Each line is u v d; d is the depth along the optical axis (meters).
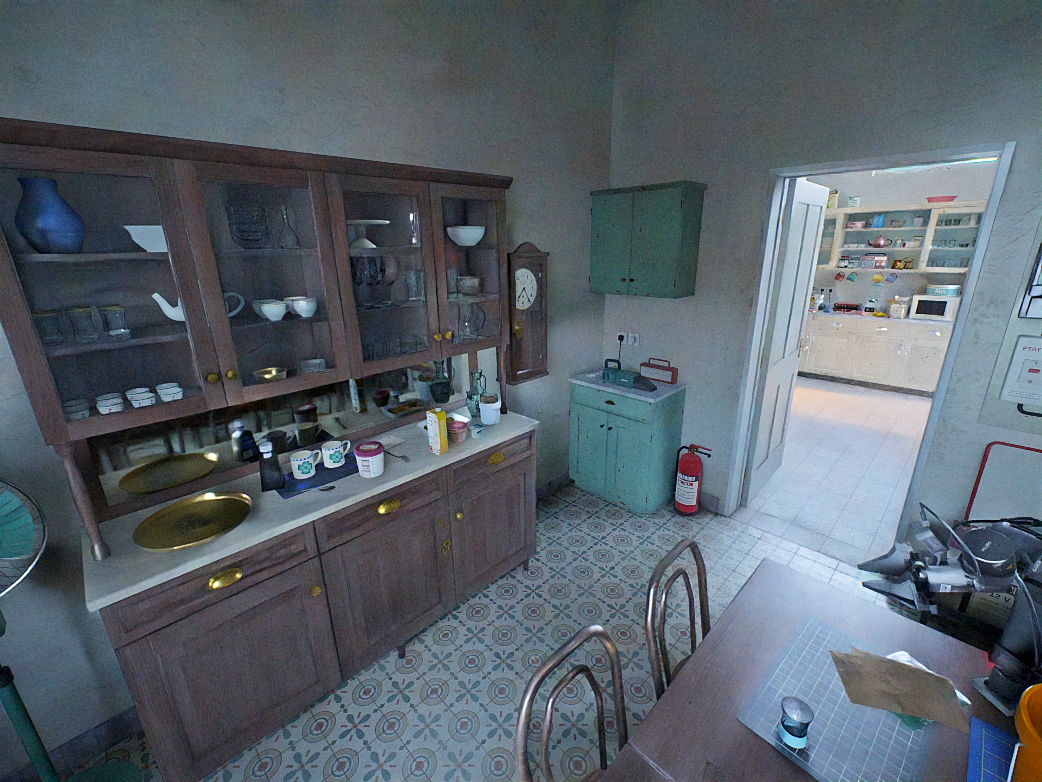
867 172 5.525
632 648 2.087
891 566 0.879
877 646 1.193
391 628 1.935
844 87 2.140
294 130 1.731
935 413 2.172
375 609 1.851
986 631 1.998
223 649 1.457
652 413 2.810
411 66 1.997
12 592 1.443
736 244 2.635
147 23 1.395
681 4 2.556
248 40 1.577
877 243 5.413
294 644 1.629
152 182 1.245
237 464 1.785
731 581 2.484
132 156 1.204
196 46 1.485
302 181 1.502
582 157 2.886
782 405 3.413
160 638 1.324
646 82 2.793
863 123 2.121
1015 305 1.897
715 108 2.552
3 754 1.508
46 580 1.495
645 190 2.681
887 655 1.164
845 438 4.224
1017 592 0.951
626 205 2.781
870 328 5.420
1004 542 0.735
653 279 2.764
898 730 0.987
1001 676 1.028
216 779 1.603
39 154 1.090
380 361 1.836
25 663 1.500
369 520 1.751
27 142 1.078
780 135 2.363
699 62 2.558
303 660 1.669
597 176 3.026
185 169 1.286
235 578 1.415
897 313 5.255
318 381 1.675
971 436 2.099
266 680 1.582
